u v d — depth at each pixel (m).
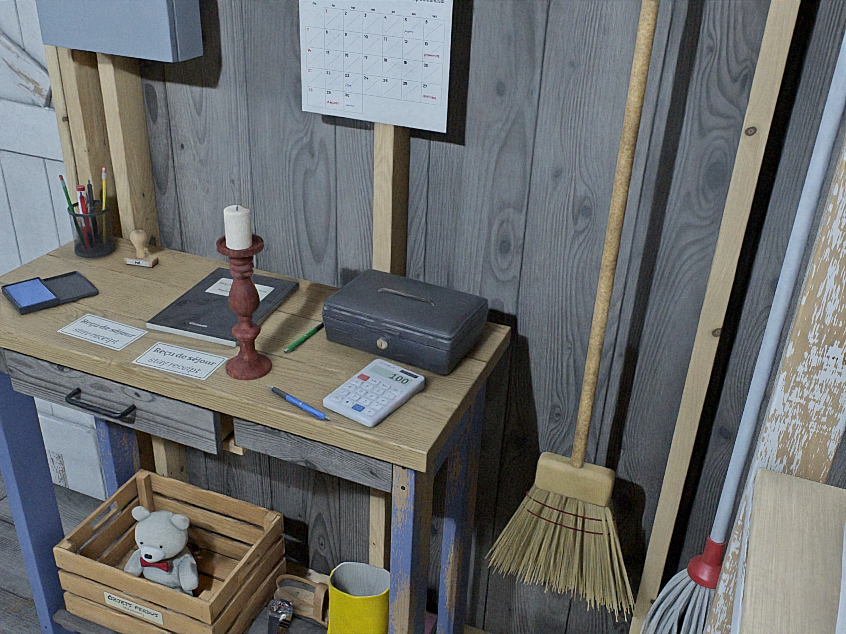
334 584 1.621
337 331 1.458
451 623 1.796
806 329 0.724
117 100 1.691
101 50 1.536
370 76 1.446
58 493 2.491
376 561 1.984
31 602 2.128
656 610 1.567
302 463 1.375
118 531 2.023
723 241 1.340
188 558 1.918
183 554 1.919
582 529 1.574
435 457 1.383
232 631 1.828
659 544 1.645
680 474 1.558
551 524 1.602
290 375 1.382
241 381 1.360
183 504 2.063
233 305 1.316
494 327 1.551
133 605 1.801
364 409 1.282
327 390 1.347
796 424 0.765
